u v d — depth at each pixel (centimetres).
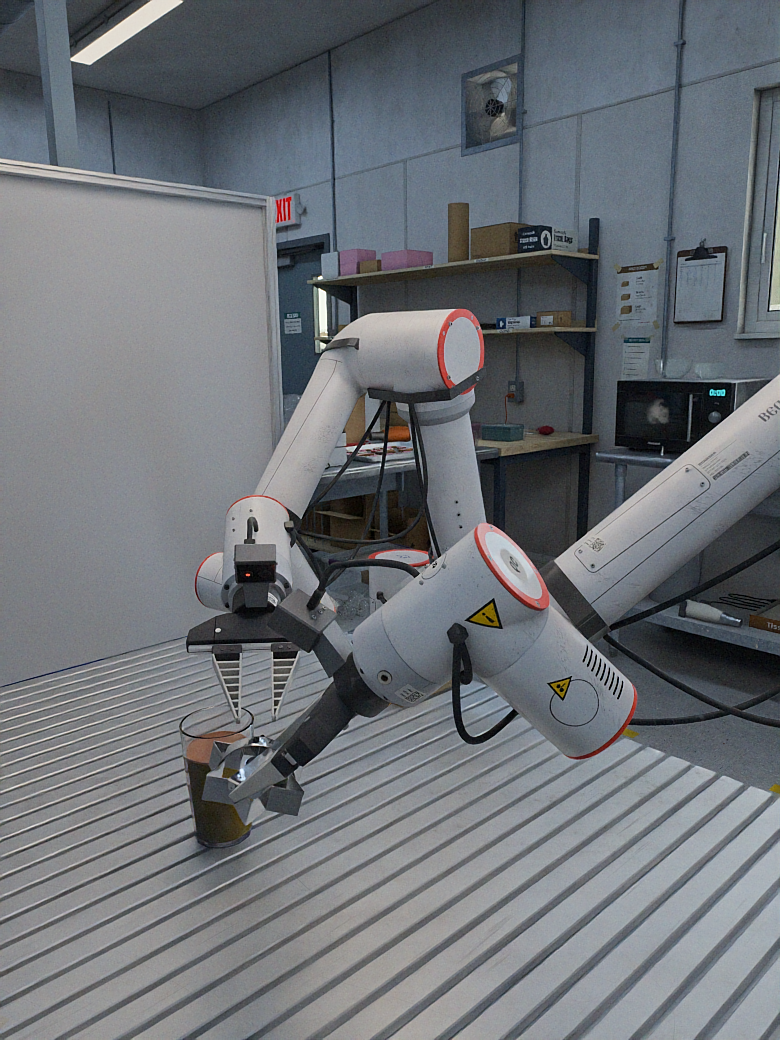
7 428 138.0
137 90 576.9
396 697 61.3
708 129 340.8
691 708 297.6
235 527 93.6
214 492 167.4
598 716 59.8
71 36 476.6
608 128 374.5
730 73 330.8
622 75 365.7
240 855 94.5
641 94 360.3
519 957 77.4
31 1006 72.4
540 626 58.9
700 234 349.9
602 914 83.1
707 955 77.3
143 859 94.4
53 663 149.2
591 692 59.7
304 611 64.9
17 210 134.4
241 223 163.1
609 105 372.3
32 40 483.3
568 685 59.1
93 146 577.2
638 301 375.9
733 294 343.1
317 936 80.6
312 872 90.5
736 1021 69.6
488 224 434.4
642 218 368.6
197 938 80.5
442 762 114.4
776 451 67.9
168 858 93.5
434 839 96.3
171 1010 72.4
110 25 441.2
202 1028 70.3
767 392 70.1
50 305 140.0
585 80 379.6
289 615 63.8
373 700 63.2
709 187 344.0
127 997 73.5
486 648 58.3
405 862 92.1
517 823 99.4
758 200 336.2
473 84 435.2
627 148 369.0
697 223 350.1
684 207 353.4
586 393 396.2
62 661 150.3
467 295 452.6
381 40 472.9
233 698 77.5
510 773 111.1
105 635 155.4
